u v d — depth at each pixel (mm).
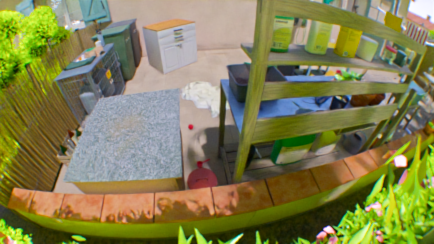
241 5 3174
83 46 2184
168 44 2740
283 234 1141
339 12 405
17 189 840
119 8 2863
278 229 1176
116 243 1095
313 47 560
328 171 990
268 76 1102
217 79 2807
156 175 889
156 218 834
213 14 3260
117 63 2374
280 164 1385
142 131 1126
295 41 3829
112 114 1264
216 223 995
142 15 3062
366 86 637
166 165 936
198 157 1724
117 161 950
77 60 1845
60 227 991
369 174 1034
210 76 2884
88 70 1559
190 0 3007
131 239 1147
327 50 630
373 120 849
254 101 622
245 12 3285
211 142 1860
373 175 1114
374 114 805
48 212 775
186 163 1674
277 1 389
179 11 3132
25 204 772
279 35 520
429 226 112
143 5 2926
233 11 3252
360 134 1846
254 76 550
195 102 2351
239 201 901
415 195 128
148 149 1017
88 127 1164
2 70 958
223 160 1478
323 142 1325
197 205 892
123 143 1051
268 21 428
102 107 1336
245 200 903
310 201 1053
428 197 147
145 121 1197
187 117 2155
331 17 419
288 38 531
